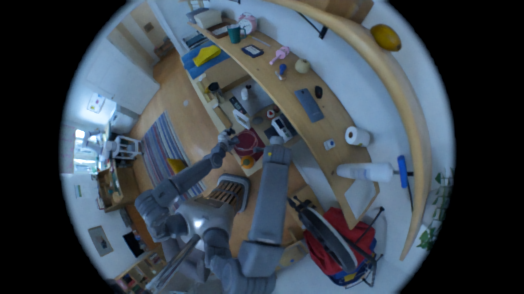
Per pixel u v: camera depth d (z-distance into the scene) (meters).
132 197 1.254
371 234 0.350
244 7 0.321
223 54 0.906
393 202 0.264
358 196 0.359
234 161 1.682
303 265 0.995
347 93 0.345
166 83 1.852
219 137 0.521
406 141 0.157
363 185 0.364
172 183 0.268
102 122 0.852
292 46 0.405
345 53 0.222
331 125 0.393
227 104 0.849
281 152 0.275
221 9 0.426
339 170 0.356
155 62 1.904
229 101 0.852
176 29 0.898
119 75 0.646
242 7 0.327
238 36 0.392
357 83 0.269
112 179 0.887
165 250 0.837
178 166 1.398
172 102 1.790
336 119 0.396
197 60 0.882
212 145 1.704
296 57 0.430
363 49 0.058
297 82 0.411
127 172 1.384
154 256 0.935
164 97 1.809
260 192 0.215
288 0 0.064
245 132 0.819
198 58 0.886
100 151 0.619
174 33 0.955
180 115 1.758
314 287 0.548
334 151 0.383
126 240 0.632
